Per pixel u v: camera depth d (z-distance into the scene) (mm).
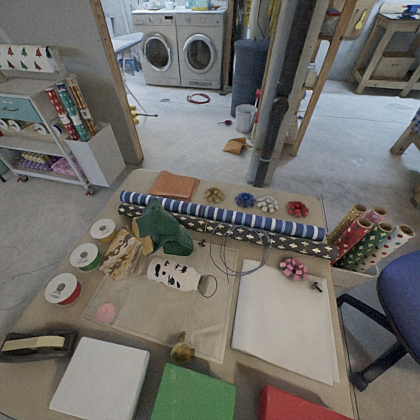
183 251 682
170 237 606
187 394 371
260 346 498
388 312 741
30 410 444
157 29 3080
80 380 419
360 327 1138
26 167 1950
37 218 1719
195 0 2936
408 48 3138
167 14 2914
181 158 2229
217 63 3198
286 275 625
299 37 1024
